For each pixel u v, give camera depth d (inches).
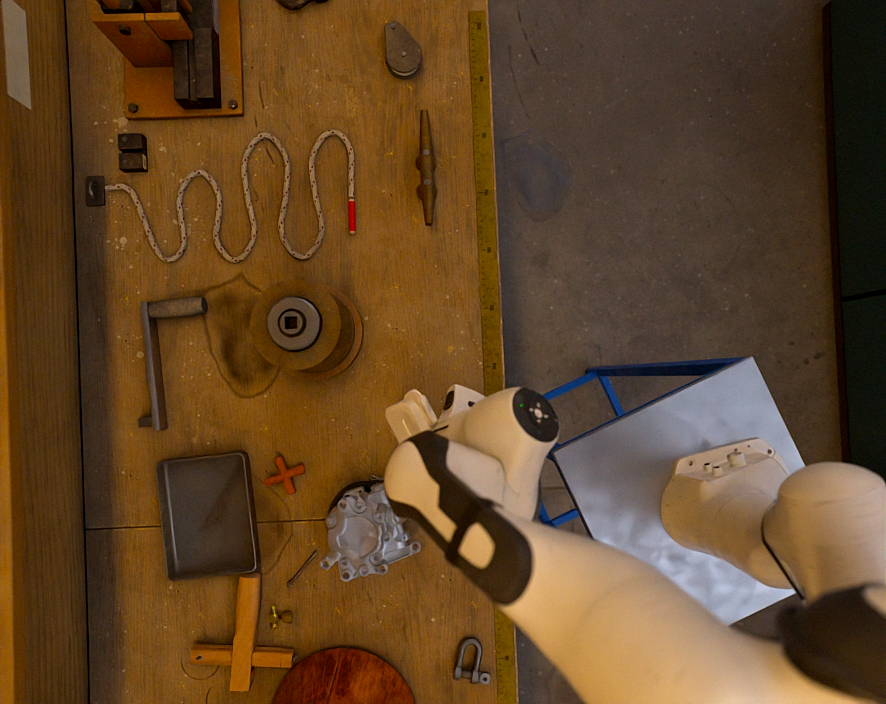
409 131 38.27
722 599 36.66
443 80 38.35
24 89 33.74
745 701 12.54
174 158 38.02
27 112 33.90
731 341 74.06
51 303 35.21
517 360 73.64
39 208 34.50
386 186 38.18
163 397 37.47
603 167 74.20
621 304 73.94
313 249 37.67
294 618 37.64
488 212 38.20
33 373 33.34
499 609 37.78
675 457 36.77
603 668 14.51
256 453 37.78
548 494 73.41
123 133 38.00
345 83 38.26
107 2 32.12
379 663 36.82
